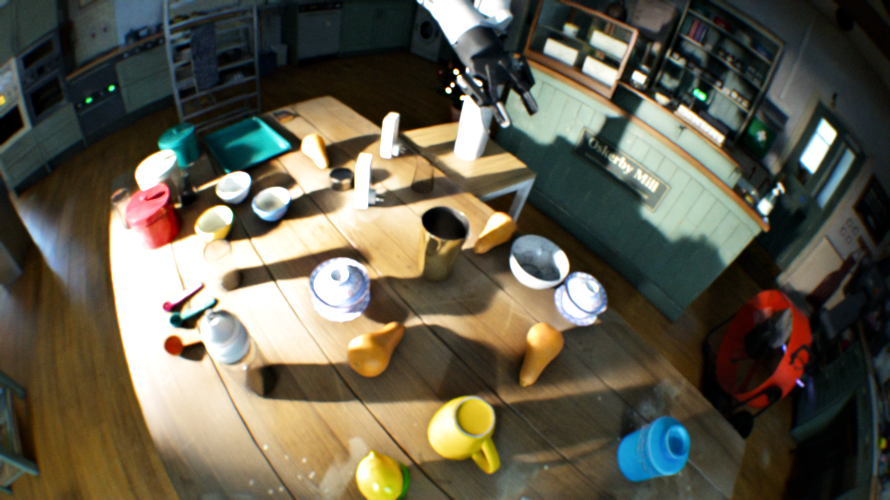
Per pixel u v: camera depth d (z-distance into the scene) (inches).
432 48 162.30
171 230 22.96
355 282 20.90
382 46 161.63
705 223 55.13
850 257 56.89
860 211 48.67
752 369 45.40
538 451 18.29
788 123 69.06
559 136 73.96
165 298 19.84
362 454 16.67
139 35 77.42
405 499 15.31
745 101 76.01
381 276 25.53
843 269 61.04
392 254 27.07
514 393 20.88
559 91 67.90
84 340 37.95
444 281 26.19
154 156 23.84
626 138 61.59
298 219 27.78
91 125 71.94
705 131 46.55
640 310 70.59
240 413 16.45
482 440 14.98
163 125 90.46
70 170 66.45
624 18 51.63
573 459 18.06
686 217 58.28
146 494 26.92
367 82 130.83
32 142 47.77
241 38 73.25
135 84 79.85
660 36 83.63
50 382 28.47
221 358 12.98
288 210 28.29
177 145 27.59
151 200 21.10
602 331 25.50
